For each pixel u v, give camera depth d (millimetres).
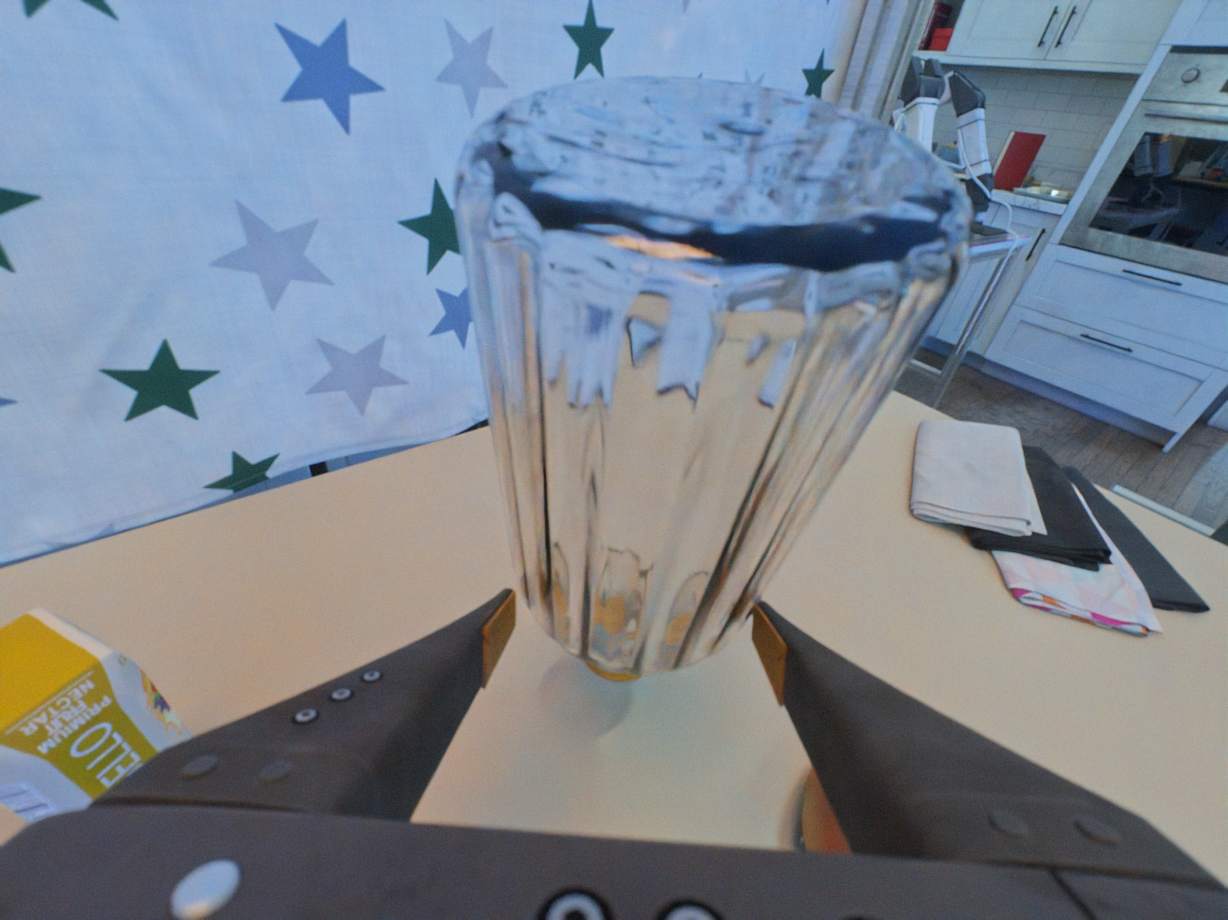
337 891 56
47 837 63
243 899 55
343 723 96
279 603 298
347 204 318
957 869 61
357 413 397
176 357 306
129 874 58
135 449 312
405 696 107
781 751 258
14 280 247
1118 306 2326
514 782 235
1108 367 2410
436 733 114
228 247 301
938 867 61
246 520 346
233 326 321
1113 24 2294
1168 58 2014
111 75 240
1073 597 352
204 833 63
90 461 301
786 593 341
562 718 261
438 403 423
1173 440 2315
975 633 330
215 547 326
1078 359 2487
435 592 315
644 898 56
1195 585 386
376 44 284
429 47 303
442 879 58
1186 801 258
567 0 335
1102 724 287
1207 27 1922
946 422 509
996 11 2583
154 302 287
